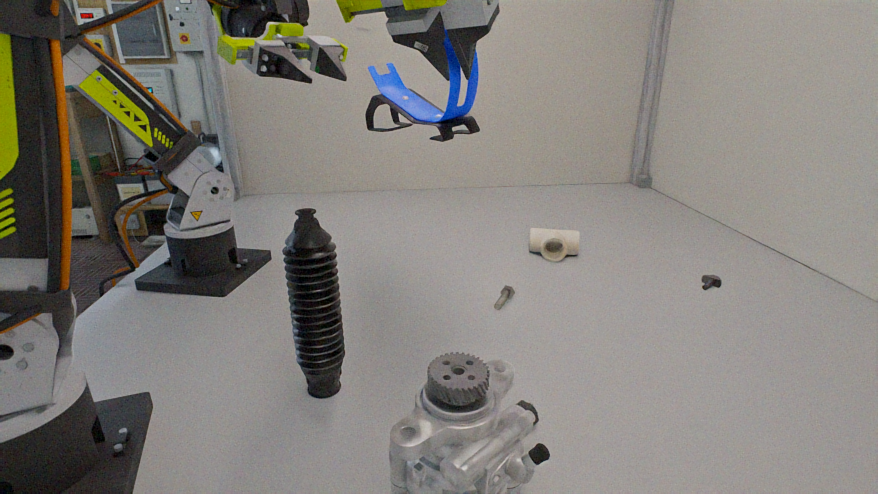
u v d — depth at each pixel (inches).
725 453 16.01
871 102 25.38
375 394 19.01
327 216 40.09
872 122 25.37
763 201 33.04
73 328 15.32
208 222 27.65
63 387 14.37
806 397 18.54
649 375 19.92
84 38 21.85
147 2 22.69
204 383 19.77
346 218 39.54
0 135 11.06
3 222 11.64
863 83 25.76
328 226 37.74
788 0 30.33
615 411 17.95
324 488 14.90
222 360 21.25
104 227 128.97
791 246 30.86
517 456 12.66
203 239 27.26
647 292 26.78
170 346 22.33
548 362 20.84
